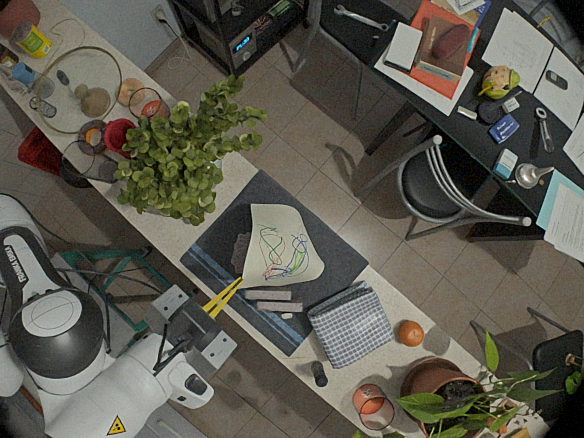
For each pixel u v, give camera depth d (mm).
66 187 1706
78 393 331
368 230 1675
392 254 1662
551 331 1609
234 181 806
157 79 1769
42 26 861
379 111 1743
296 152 1720
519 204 1405
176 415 1525
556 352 1157
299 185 1702
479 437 733
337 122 1737
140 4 1344
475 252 1660
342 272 777
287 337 762
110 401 321
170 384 379
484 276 1646
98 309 341
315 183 1702
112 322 902
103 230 1680
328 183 1702
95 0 1141
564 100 970
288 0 1651
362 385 749
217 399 1587
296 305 701
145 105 825
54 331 285
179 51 1787
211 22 1348
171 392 385
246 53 1582
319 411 1578
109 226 1682
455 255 1659
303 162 1715
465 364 755
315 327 702
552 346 1163
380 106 1746
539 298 1630
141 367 364
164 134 635
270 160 1716
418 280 1647
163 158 633
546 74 970
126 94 810
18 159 1369
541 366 1153
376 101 1749
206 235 788
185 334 358
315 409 1580
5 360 556
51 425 289
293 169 1711
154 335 408
